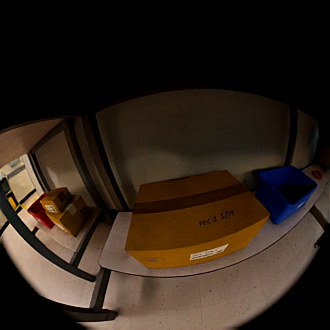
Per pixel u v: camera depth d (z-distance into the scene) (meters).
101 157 0.414
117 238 0.382
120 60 0.137
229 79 0.261
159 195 0.327
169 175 0.558
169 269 0.244
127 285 0.282
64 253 0.379
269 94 0.246
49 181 0.645
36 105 0.103
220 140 0.465
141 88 0.304
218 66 0.190
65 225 0.313
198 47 0.115
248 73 0.182
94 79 0.174
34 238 0.113
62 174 0.593
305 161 0.442
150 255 0.180
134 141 0.485
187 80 0.285
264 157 0.484
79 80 0.144
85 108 0.316
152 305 0.185
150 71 0.224
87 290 0.196
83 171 0.473
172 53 0.143
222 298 0.153
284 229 0.187
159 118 0.437
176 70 0.235
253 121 0.401
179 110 0.418
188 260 0.211
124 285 0.280
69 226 0.334
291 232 0.223
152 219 0.243
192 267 0.236
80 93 0.210
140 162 0.531
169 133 0.465
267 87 0.232
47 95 0.113
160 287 0.275
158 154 0.510
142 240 0.190
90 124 0.347
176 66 0.209
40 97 0.097
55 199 0.317
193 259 0.209
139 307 0.171
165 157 0.516
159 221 0.234
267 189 0.308
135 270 0.247
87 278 0.235
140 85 0.298
